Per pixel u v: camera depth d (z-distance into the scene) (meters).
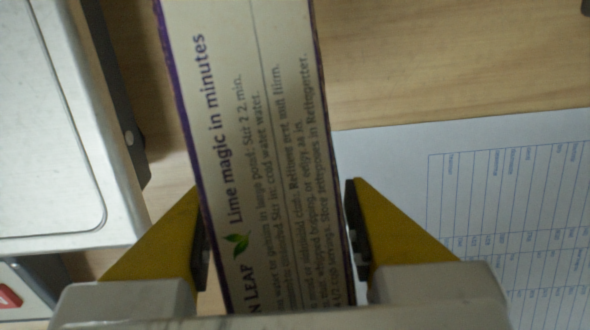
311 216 0.082
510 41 0.197
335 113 0.215
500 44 0.198
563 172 0.228
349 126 0.218
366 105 0.213
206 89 0.072
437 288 0.076
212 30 0.070
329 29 0.196
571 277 0.261
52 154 0.164
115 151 0.166
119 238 0.182
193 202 0.097
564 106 0.211
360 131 0.219
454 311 0.057
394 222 0.091
